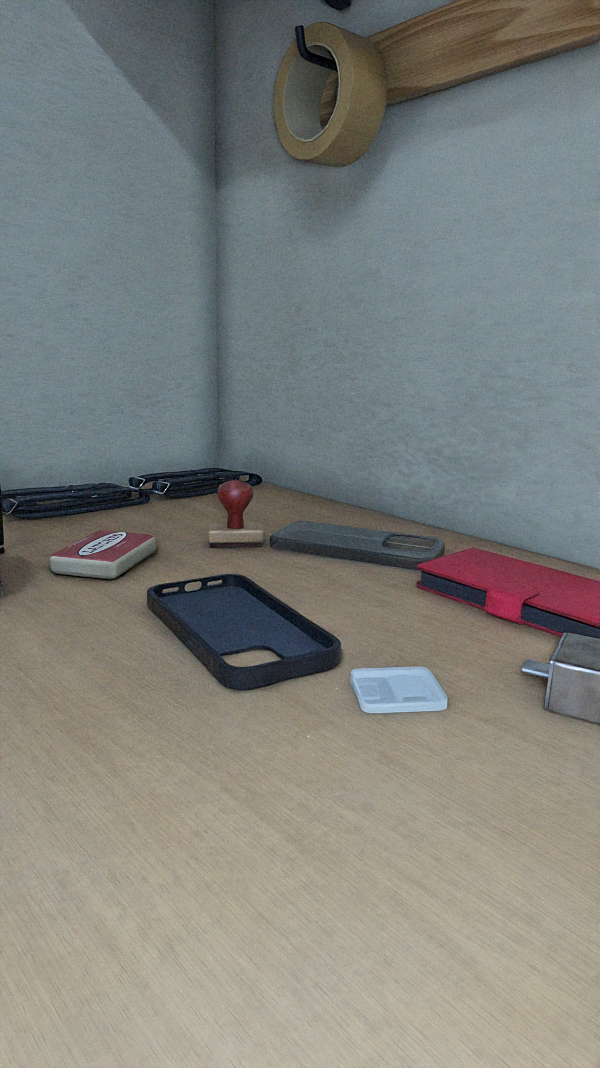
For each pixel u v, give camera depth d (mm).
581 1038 193
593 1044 191
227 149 878
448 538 679
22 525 682
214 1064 183
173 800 284
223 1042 188
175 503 790
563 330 592
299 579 549
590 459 593
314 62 648
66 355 821
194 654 408
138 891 237
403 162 685
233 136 865
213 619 457
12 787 289
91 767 304
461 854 258
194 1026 192
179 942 218
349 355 779
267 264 857
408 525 723
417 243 688
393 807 283
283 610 462
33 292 781
